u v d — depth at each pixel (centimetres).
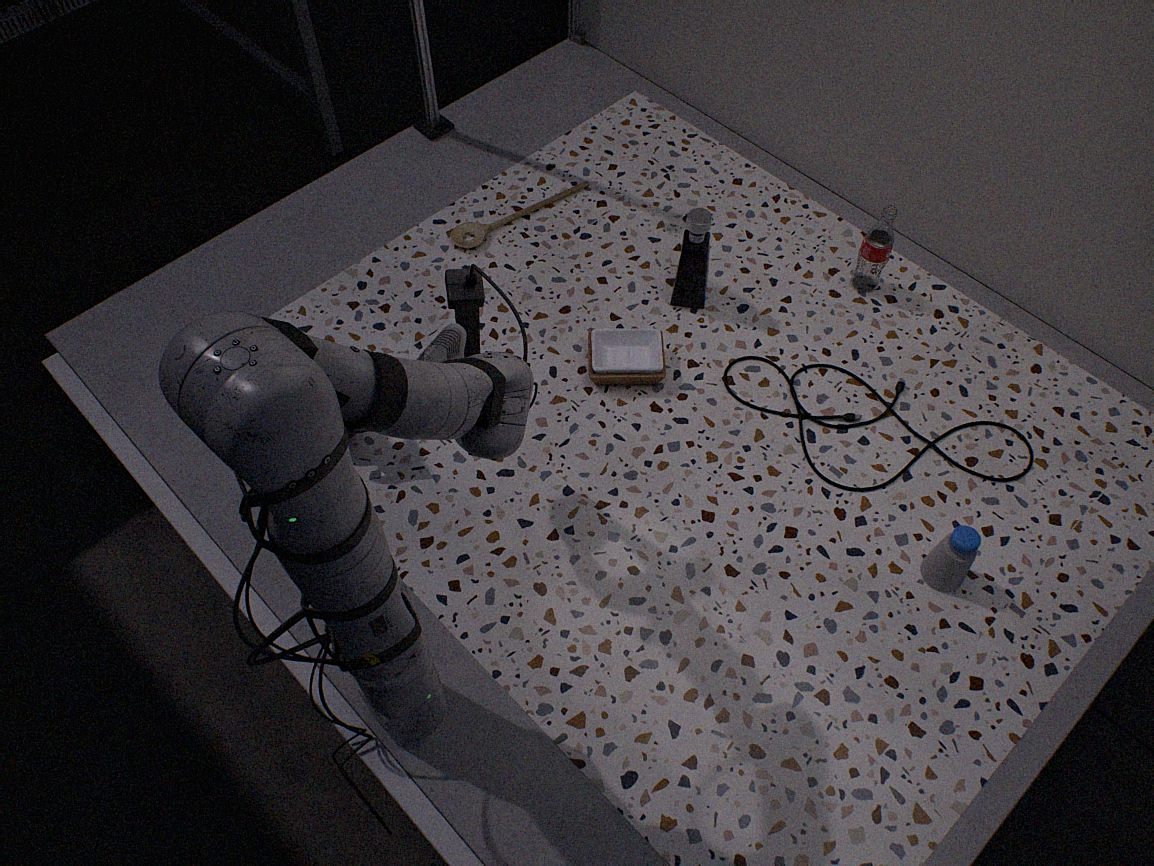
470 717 123.7
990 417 150.4
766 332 160.6
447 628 130.7
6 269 277.3
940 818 116.2
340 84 326.5
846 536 138.5
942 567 129.8
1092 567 135.4
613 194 180.2
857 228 174.8
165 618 214.8
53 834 188.4
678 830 115.6
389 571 86.7
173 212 290.6
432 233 174.5
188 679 206.6
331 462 68.4
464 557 136.8
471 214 177.3
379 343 159.6
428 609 132.4
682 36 185.7
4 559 223.3
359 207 178.7
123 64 334.2
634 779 119.1
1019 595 133.0
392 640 93.6
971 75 145.0
